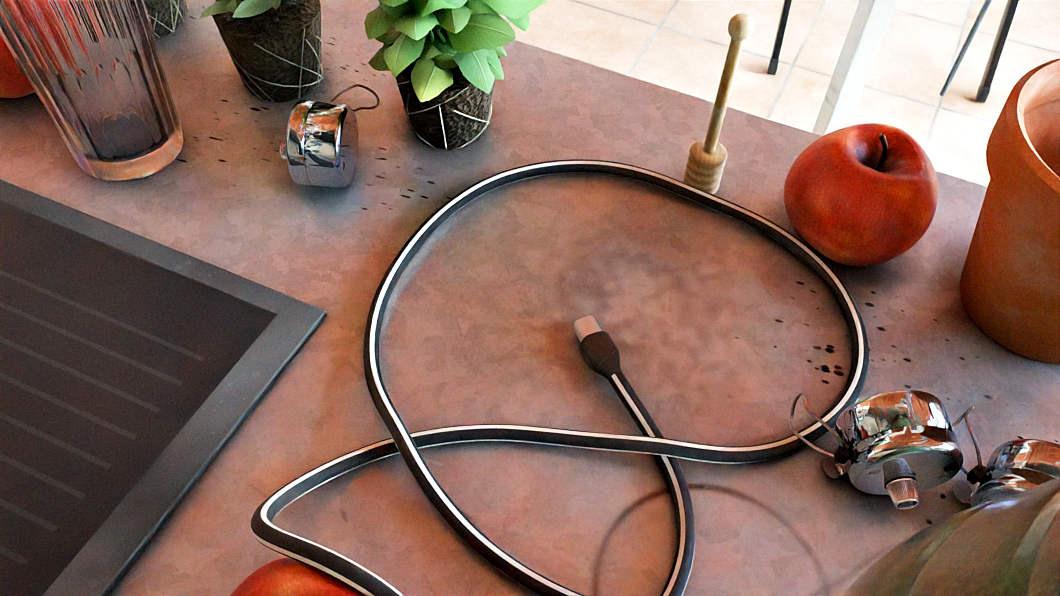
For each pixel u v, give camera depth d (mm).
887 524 383
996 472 364
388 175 505
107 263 454
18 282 444
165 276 450
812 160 447
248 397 407
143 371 414
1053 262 382
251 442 399
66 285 444
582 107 546
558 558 369
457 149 520
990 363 436
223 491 384
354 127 494
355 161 502
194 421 399
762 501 388
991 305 431
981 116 1941
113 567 356
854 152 444
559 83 560
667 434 407
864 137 450
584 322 429
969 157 1860
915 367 434
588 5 2160
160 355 420
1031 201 369
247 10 486
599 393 419
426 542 372
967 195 507
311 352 429
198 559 365
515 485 389
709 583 365
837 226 440
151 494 376
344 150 476
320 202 491
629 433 407
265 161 509
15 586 350
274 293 446
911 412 365
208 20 589
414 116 504
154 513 371
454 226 483
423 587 360
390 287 447
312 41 519
